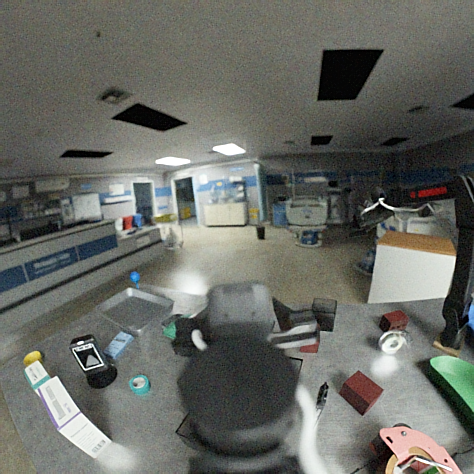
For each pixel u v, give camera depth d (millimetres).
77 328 534
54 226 2040
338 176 5821
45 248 1697
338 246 3802
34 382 206
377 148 4998
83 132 2202
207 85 1792
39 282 1573
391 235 1612
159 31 851
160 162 6136
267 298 134
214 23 861
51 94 1083
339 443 179
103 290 2566
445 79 961
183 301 775
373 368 318
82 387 299
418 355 294
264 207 6463
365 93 1772
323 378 338
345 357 382
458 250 267
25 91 861
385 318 424
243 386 72
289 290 2385
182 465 171
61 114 1489
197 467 62
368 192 5588
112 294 2497
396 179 4897
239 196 7011
